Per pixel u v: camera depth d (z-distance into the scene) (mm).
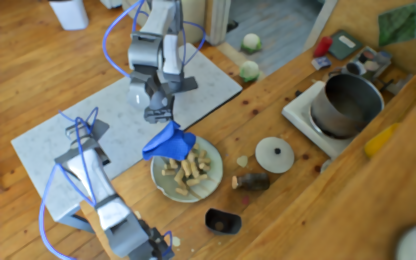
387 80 1204
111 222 498
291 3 3010
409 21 1112
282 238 479
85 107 1040
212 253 769
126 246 487
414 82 721
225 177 898
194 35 2437
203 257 762
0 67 2215
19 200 1645
